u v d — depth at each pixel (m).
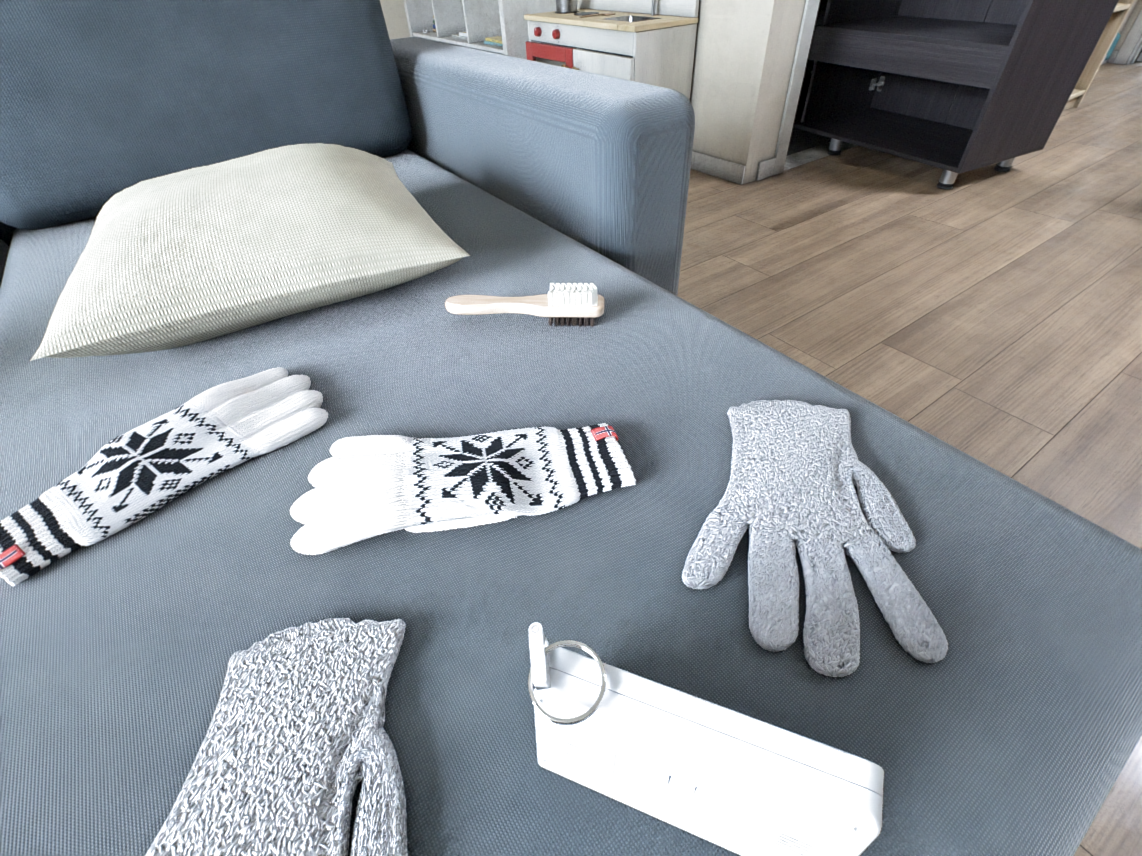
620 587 0.334
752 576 0.327
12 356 0.562
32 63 0.710
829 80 2.345
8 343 0.582
